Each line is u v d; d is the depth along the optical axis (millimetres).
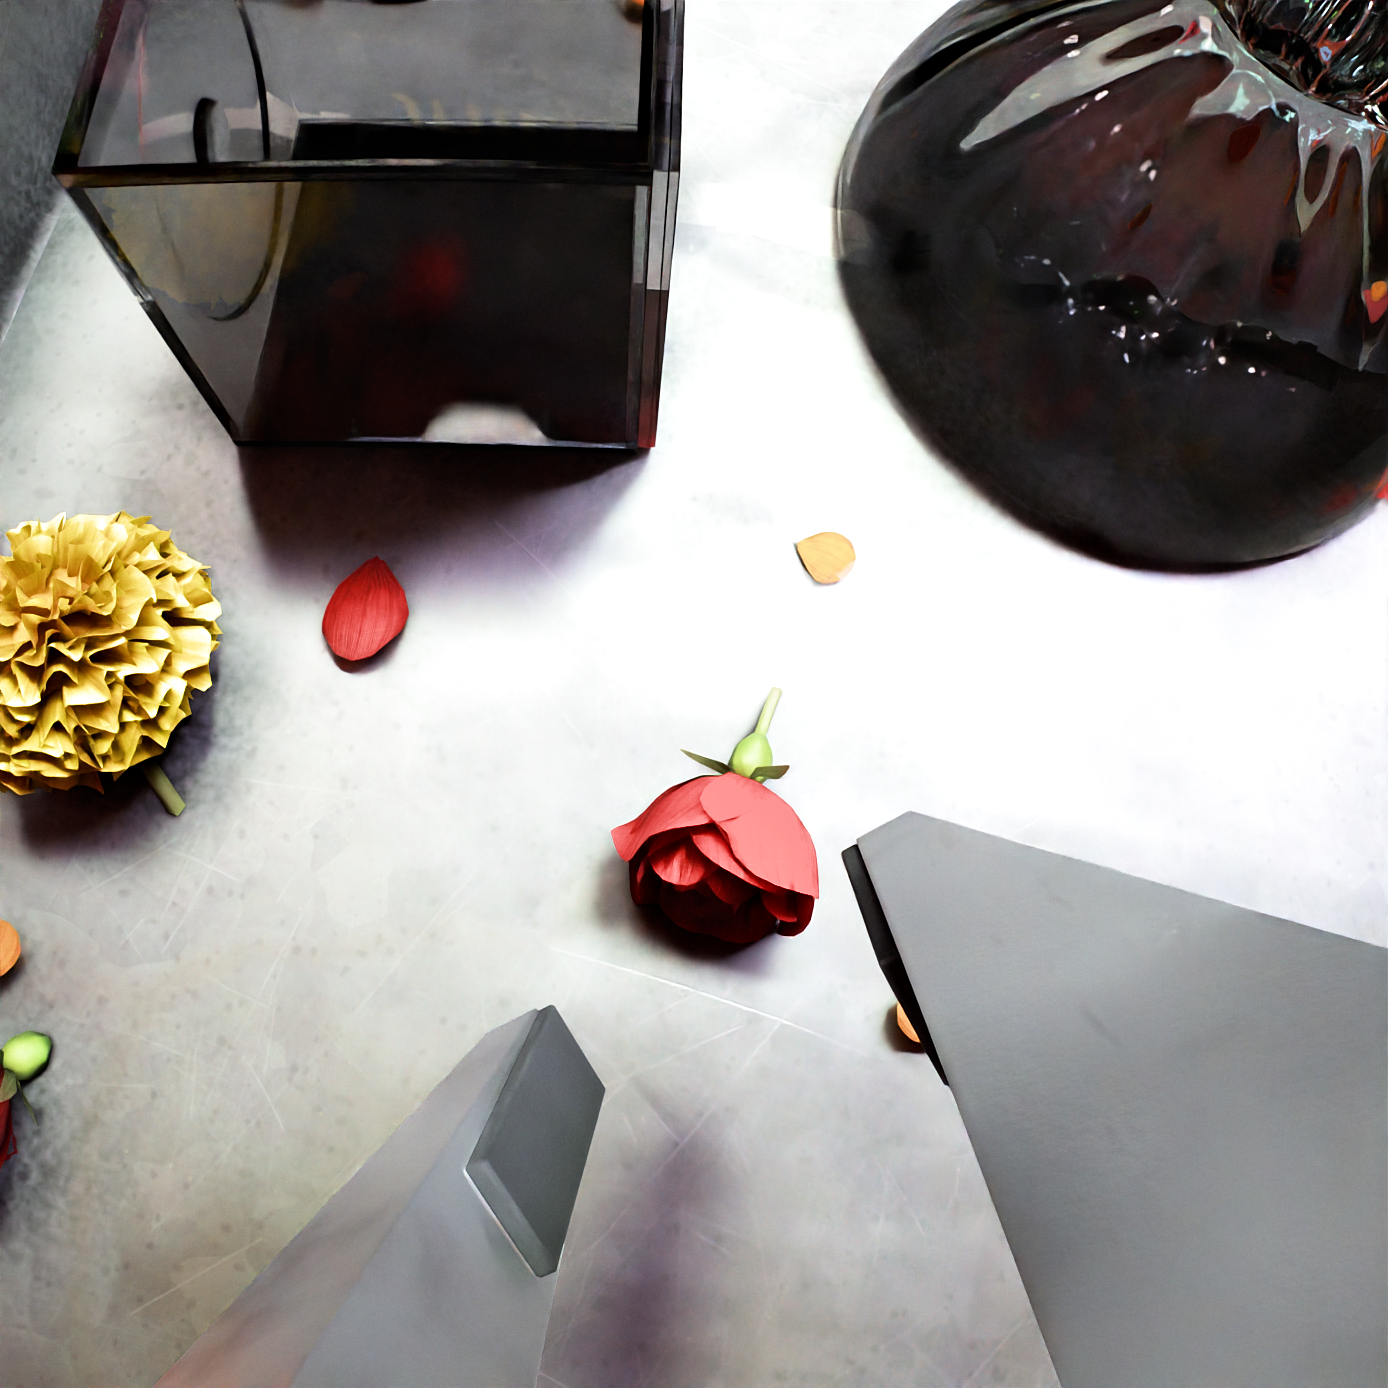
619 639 190
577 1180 92
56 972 169
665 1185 169
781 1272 166
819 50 226
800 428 202
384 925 176
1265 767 192
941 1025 54
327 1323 56
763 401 203
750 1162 170
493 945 176
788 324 207
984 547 198
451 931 176
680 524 196
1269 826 189
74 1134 163
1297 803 191
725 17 227
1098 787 189
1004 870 72
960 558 198
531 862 180
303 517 191
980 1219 170
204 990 171
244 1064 168
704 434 200
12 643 150
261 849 177
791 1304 165
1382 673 198
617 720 186
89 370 196
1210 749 192
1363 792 192
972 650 193
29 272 200
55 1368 154
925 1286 167
